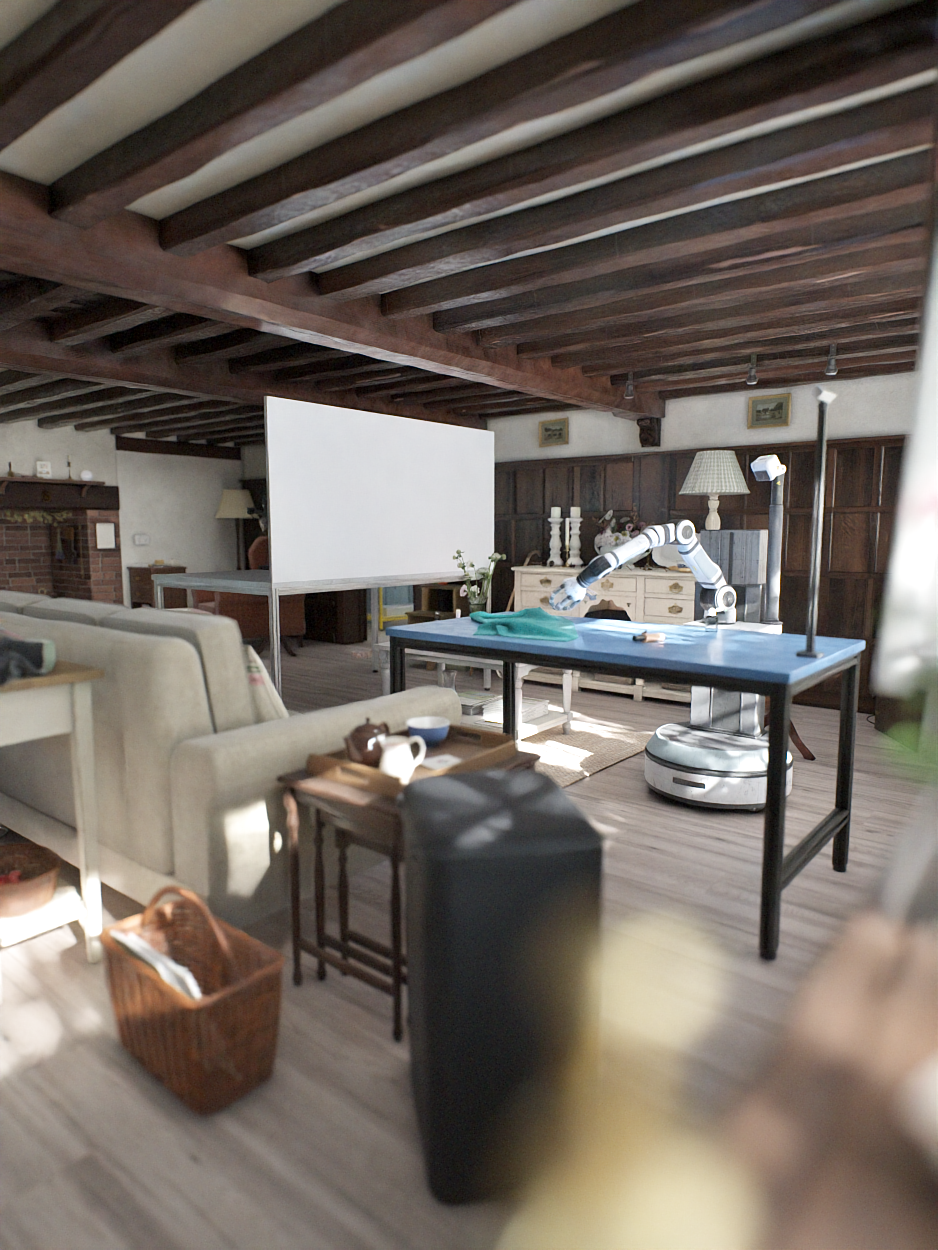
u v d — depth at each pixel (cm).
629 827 302.9
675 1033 179.0
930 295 98.9
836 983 42.3
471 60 167.8
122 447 759.8
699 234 246.9
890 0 149.4
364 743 191.0
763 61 167.4
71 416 657.8
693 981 199.5
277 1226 129.5
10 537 765.3
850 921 49.6
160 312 330.9
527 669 397.1
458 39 160.6
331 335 321.0
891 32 152.0
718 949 214.8
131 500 771.4
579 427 600.1
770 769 204.2
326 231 255.1
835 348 408.9
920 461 100.6
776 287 296.9
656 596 511.1
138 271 252.5
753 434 518.9
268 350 435.4
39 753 241.6
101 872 224.3
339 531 439.1
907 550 102.1
